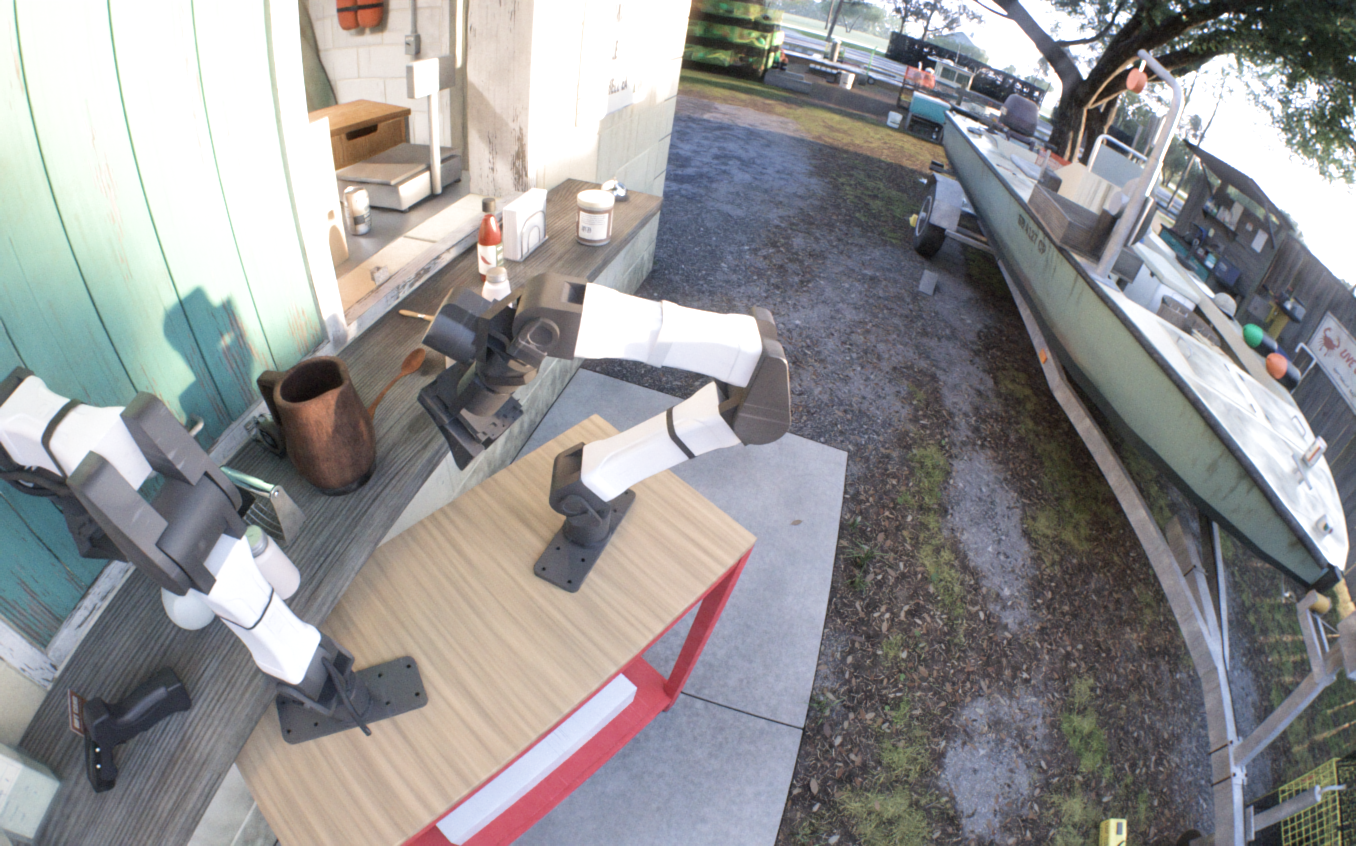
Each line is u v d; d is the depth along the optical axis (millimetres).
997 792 1301
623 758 1355
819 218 4061
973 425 2500
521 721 623
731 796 1304
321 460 664
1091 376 1828
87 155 358
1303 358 2826
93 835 330
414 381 915
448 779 558
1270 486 971
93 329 455
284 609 442
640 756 1364
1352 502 2014
